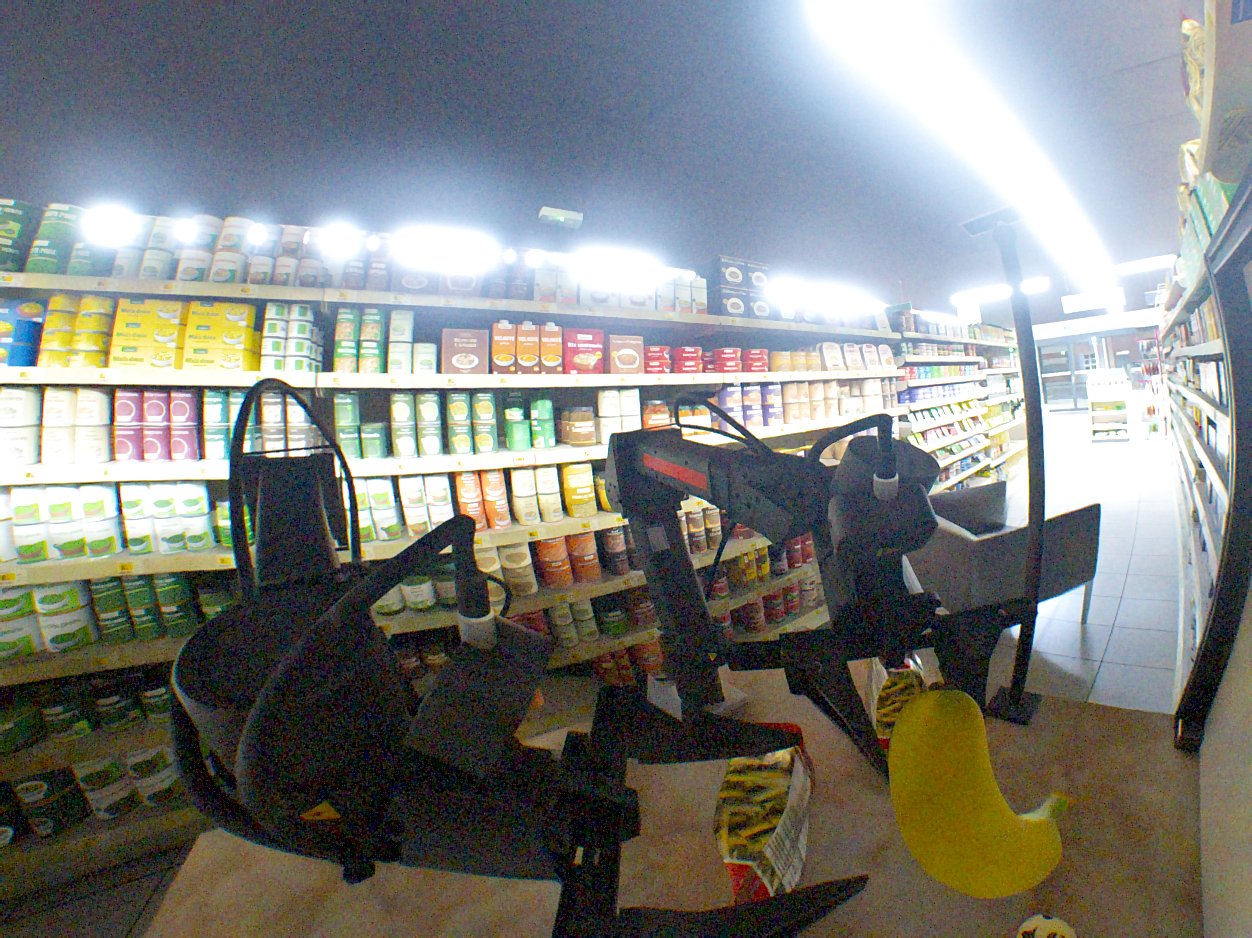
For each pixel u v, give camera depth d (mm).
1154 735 212
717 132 1957
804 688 168
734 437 417
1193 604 1006
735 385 1708
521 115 1541
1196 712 203
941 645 177
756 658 173
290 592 70
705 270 1820
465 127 1512
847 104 1769
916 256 4360
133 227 337
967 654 150
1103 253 4237
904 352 2612
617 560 1230
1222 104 364
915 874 129
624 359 1394
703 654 397
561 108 1559
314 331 772
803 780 207
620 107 1638
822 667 150
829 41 1323
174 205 1031
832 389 2125
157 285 384
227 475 477
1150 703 727
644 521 449
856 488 240
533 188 2259
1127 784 165
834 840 175
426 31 870
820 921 94
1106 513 2662
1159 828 109
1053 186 2611
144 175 734
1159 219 3069
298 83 814
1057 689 966
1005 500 1995
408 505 840
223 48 496
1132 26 998
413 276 941
